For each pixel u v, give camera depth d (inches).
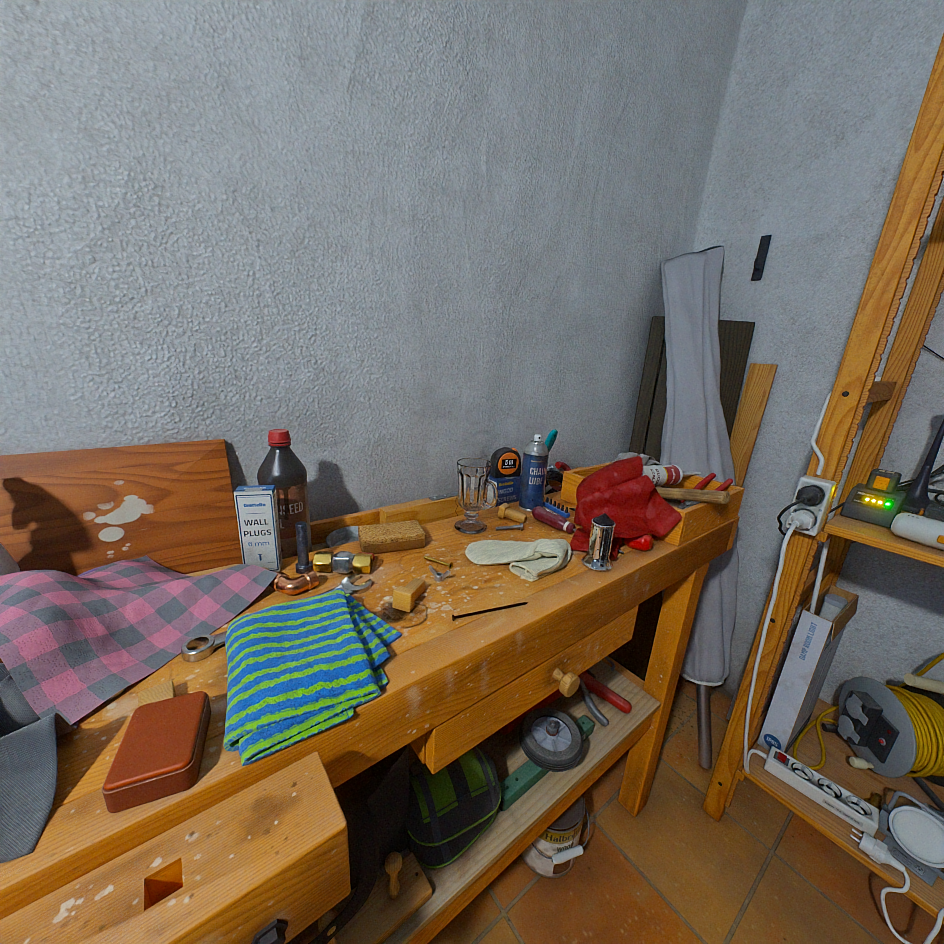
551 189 38.69
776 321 50.04
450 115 31.03
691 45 44.80
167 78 21.45
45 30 18.72
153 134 21.73
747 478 54.92
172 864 10.80
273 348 27.92
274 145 24.99
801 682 39.37
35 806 11.61
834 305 45.64
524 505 36.00
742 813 44.53
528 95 34.54
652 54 41.90
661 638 38.03
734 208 51.91
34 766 12.11
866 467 43.77
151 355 24.01
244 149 24.22
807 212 46.41
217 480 26.93
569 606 23.15
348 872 12.47
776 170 48.07
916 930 35.96
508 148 34.82
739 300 52.85
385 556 26.91
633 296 50.61
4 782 11.86
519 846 29.26
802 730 45.25
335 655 16.49
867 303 29.15
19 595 16.48
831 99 43.59
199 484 26.34
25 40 18.45
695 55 45.64
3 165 19.00
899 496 33.41
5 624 14.97
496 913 35.49
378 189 29.43
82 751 13.45
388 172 29.53
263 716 13.99
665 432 51.48
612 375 52.35
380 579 24.25
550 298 42.36
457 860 26.04
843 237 44.31
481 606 22.26
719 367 50.05
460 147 32.20
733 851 41.00
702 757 48.98
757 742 43.39
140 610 18.67
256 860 10.91
